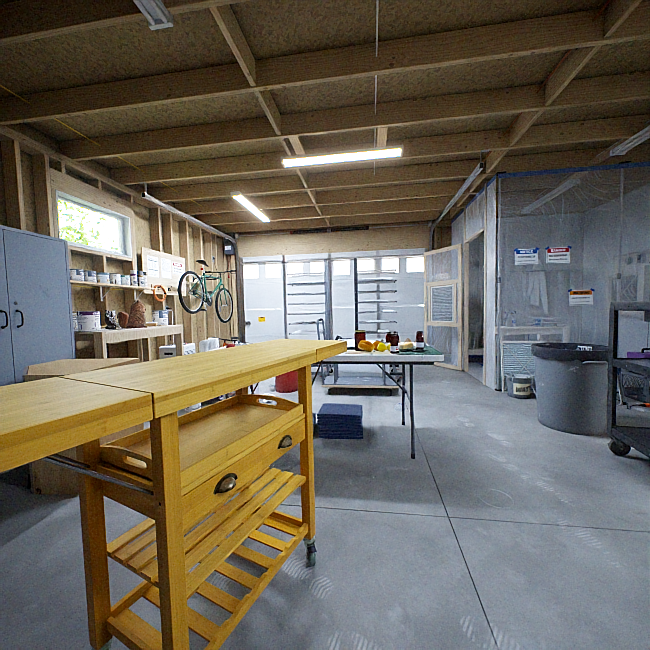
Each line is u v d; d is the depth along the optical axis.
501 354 3.646
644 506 1.564
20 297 2.162
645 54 2.136
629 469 1.912
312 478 1.264
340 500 1.671
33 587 1.181
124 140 2.942
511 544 1.337
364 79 2.309
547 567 1.217
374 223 5.616
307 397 1.224
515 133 2.871
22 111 2.397
